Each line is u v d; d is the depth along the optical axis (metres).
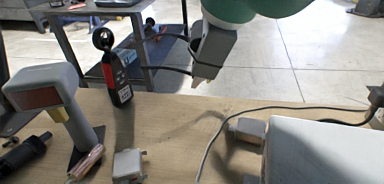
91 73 2.212
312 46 2.836
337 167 0.235
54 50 3.249
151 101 0.552
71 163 0.409
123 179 0.355
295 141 0.265
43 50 3.267
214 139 0.437
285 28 3.397
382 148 0.253
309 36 3.091
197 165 0.390
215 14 0.253
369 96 0.403
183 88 2.254
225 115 0.492
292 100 1.989
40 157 0.431
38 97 0.293
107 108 0.540
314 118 0.468
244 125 0.423
